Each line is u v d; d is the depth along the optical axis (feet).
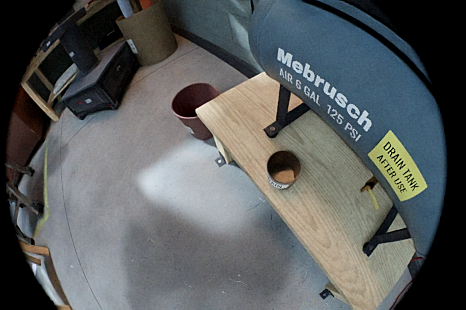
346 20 0.448
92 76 2.784
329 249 1.147
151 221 2.434
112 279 2.088
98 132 3.374
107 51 3.252
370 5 0.245
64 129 3.817
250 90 1.862
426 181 0.359
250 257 2.086
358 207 1.229
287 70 0.828
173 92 3.430
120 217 2.513
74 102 3.032
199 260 2.144
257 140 1.605
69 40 1.939
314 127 1.584
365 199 1.240
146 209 2.518
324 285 1.752
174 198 2.534
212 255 2.155
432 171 0.321
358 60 0.479
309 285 1.799
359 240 1.116
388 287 0.818
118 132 3.240
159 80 3.698
